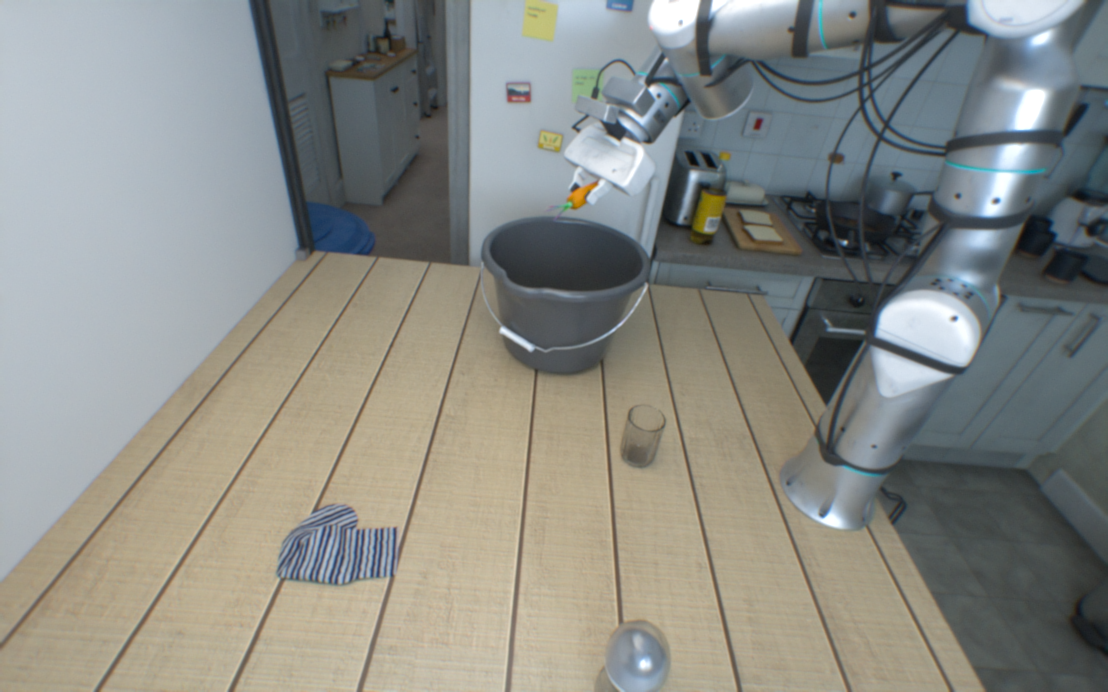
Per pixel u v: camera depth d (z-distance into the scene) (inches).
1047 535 78.48
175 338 38.73
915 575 32.64
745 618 29.46
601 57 50.47
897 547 34.17
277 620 27.08
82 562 28.52
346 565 29.32
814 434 35.18
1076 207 74.55
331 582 28.57
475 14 48.64
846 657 28.26
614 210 59.40
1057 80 23.07
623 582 30.49
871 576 32.30
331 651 26.16
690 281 67.10
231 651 25.74
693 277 66.75
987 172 25.32
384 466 35.54
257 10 44.19
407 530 31.87
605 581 30.44
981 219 26.00
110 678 24.38
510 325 42.88
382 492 33.87
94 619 26.32
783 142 78.39
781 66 72.51
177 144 37.01
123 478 32.93
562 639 27.64
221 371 41.47
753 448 40.13
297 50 117.17
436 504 33.53
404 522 32.29
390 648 26.52
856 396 31.09
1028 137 23.92
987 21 21.54
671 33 29.22
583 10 48.26
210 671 24.98
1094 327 67.49
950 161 26.77
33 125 26.70
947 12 22.06
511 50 50.29
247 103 44.85
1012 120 24.06
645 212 59.46
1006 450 83.21
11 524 27.57
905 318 27.06
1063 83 23.07
